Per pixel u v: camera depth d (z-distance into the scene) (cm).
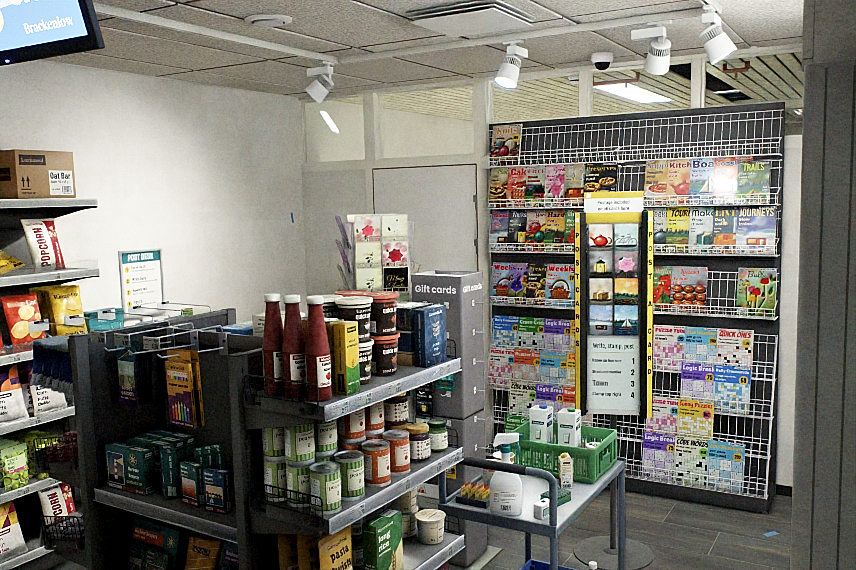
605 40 426.3
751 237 462.3
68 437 257.8
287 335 194.4
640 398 409.3
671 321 498.3
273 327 197.7
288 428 196.8
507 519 255.2
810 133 83.7
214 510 221.8
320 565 196.1
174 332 253.2
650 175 490.6
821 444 86.5
